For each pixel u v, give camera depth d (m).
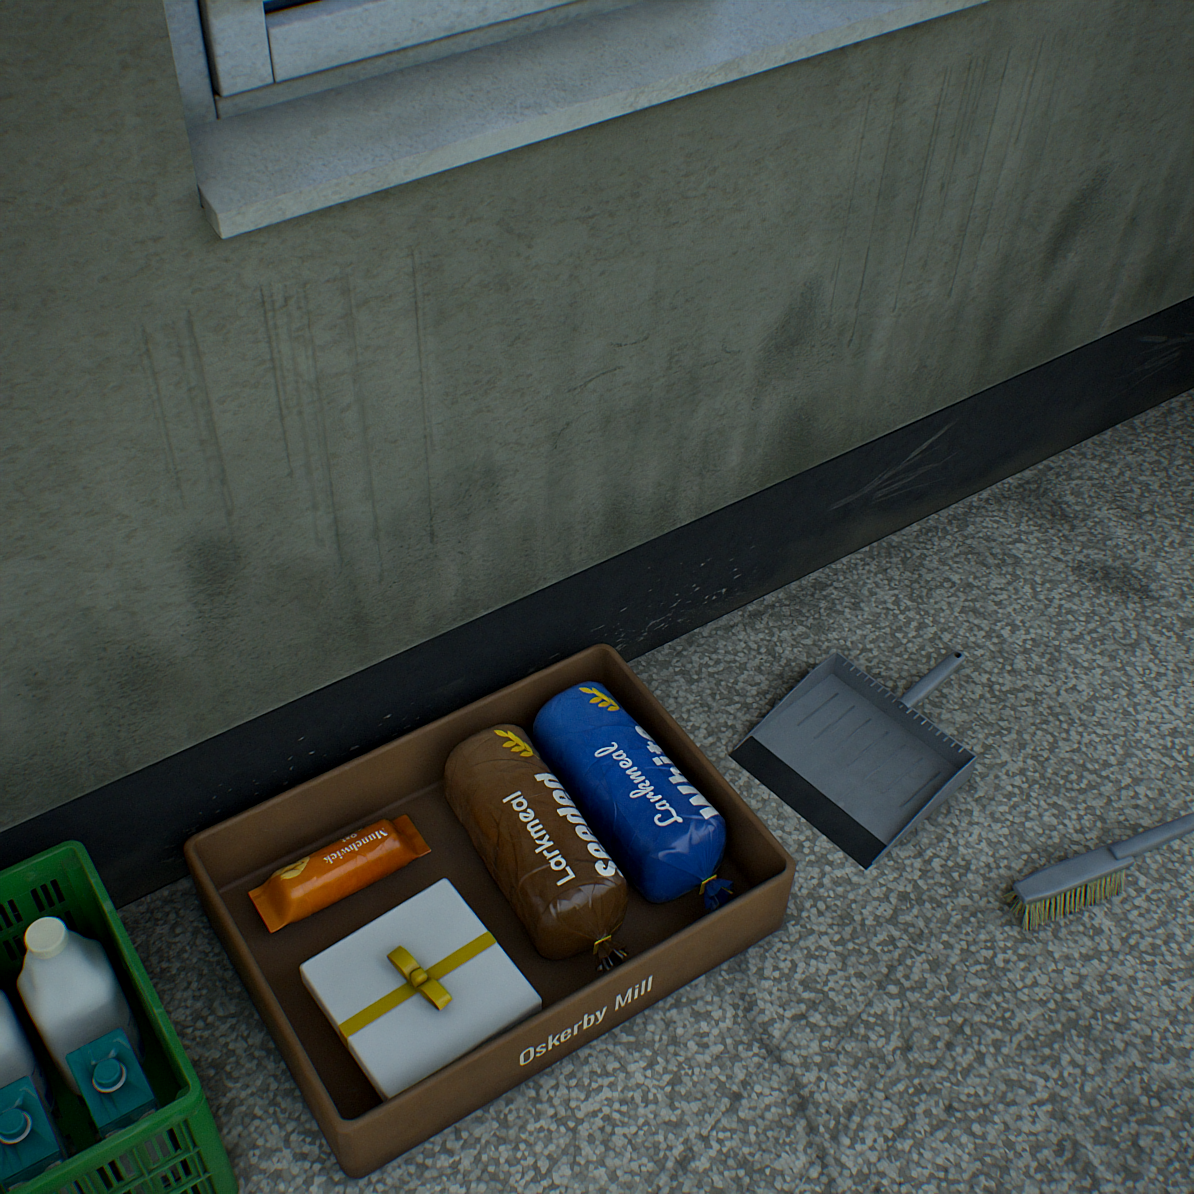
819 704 2.070
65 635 1.493
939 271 1.935
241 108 1.313
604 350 1.670
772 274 1.749
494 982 1.676
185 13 1.230
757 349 1.825
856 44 1.582
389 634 1.781
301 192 1.272
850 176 1.715
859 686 2.077
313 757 1.846
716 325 1.752
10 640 1.457
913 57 1.645
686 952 1.705
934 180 1.807
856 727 2.044
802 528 2.148
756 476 2.003
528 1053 1.636
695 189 1.587
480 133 1.339
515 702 1.931
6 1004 1.531
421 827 1.902
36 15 1.089
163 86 1.179
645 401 1.769
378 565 1.690
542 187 1.466
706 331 1.749
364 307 1.437
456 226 1.437
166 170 1.227
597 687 1.916
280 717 1.759
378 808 1.911
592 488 1.819
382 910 1.819
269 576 1.602
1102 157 1.977
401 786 1.908
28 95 1.123
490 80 1.384
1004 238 1.970
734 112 1.546
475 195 1.425
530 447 1.706
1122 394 2.442
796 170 1.657
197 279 1.311
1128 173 2.037
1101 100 1.893
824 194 1.710
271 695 1.731
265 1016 1.666
